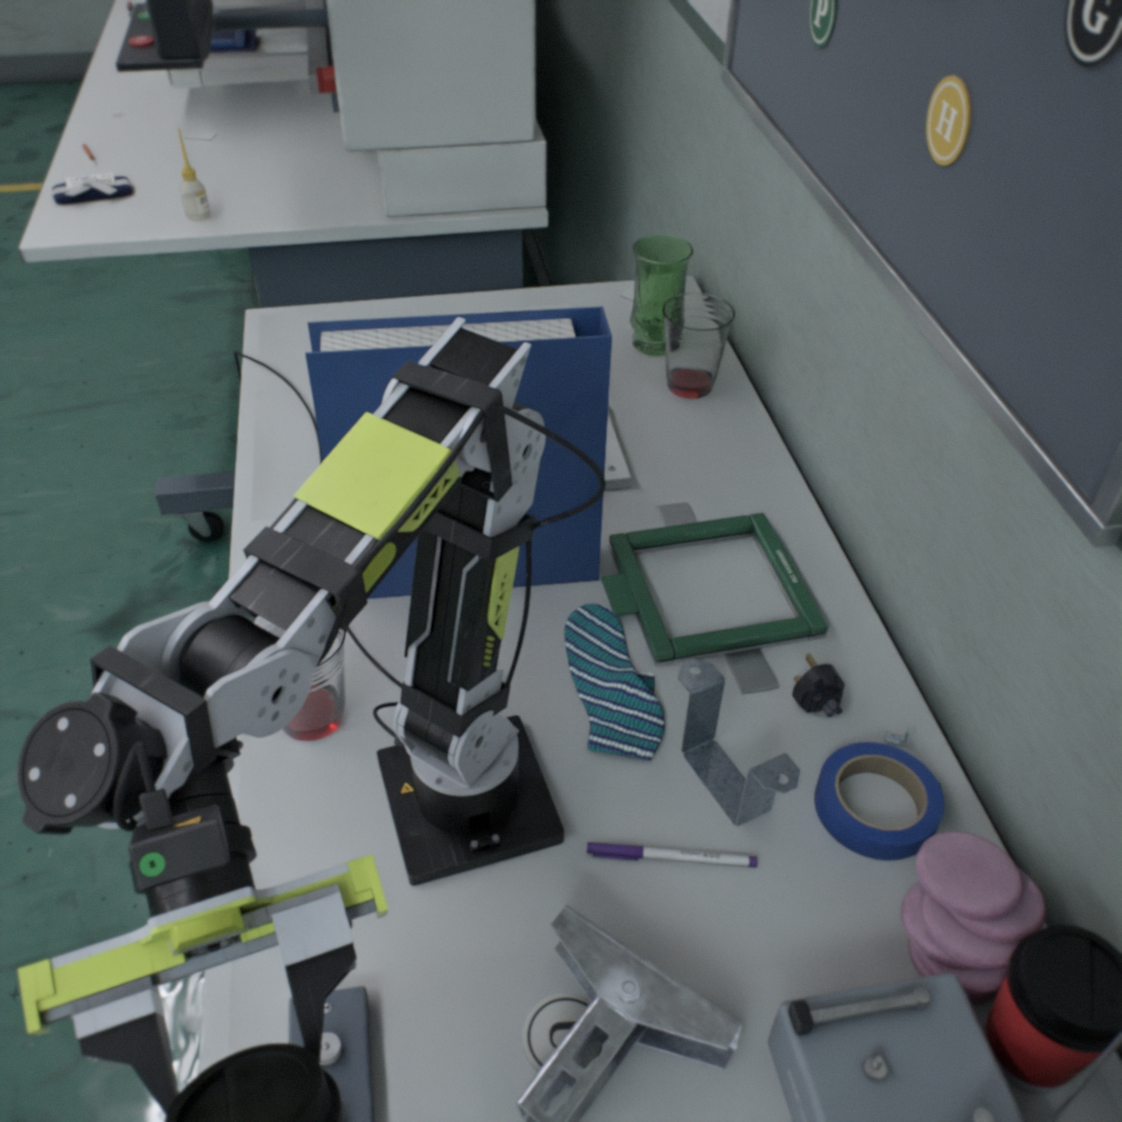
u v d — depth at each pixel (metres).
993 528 0.952
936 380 1.022
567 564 1.191
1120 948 0.838
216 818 0.520
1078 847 0.878
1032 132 0.799
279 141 2.245
